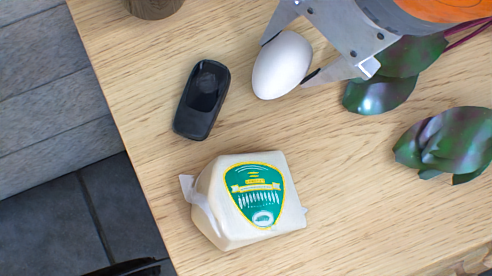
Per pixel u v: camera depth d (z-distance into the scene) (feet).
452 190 3.297
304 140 3.336
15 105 5.015
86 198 6.324
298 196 3.289
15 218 6.263
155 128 3.344
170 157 3.320
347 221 3.270
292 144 3.333
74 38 4.592
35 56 4.598
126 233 6.246
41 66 4.722
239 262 3.234
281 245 3.249
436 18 2.509
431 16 2.505
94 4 3.452
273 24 3.203
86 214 6.272
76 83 5.074
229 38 3.424
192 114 3.305
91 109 5.483
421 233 3.261
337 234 3.259
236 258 3.238
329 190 3.295
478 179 3.307
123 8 3.449
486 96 3.378
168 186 3.295
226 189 3.123
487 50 3.419
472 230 3.264
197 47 3.415
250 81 3.386
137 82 3.383
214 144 3.331
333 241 3.253
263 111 3.361
